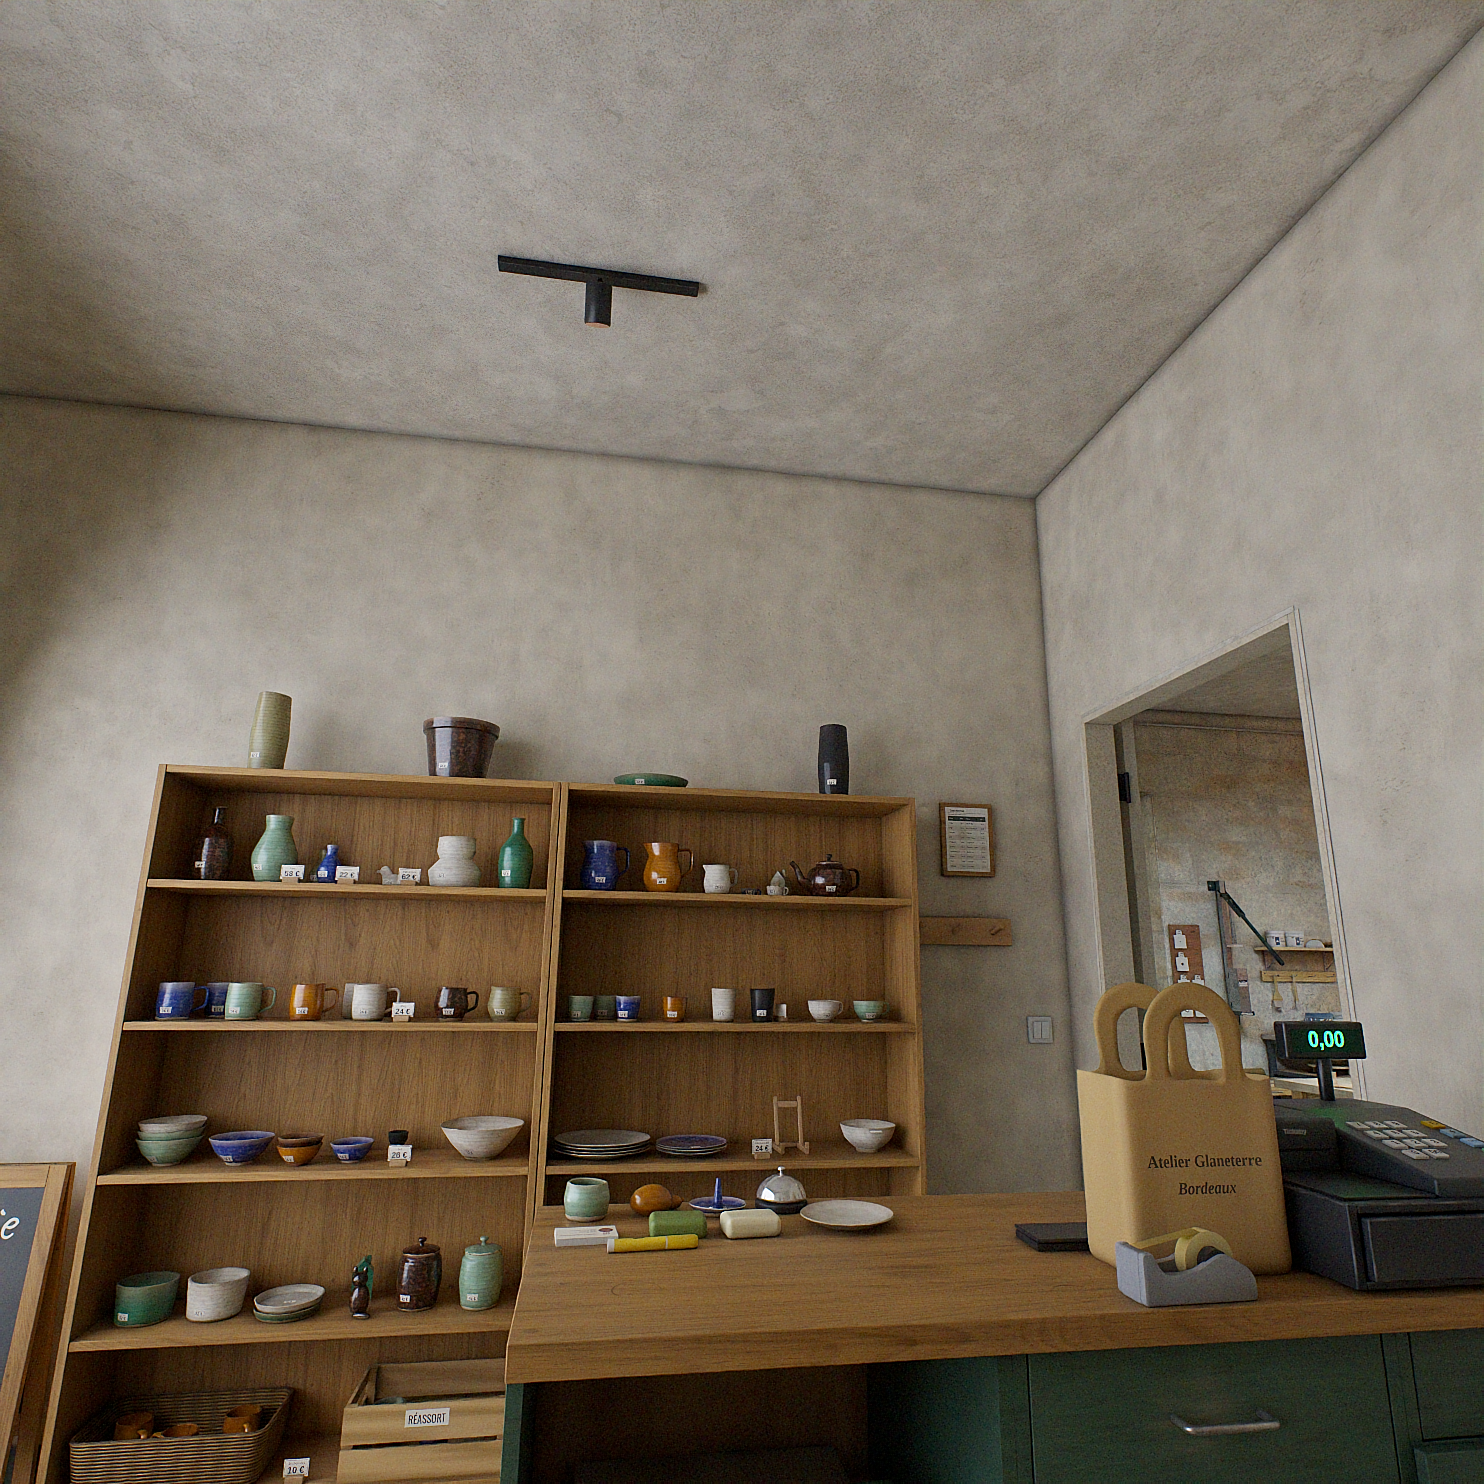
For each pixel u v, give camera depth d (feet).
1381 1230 3.658
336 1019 8.056
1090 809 9.480
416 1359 7.938
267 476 9.581
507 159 6.540
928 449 10.100
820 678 10.093
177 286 7.812
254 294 7.890
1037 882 9.957
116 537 9.173
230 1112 8.140
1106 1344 3.364
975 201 6.847
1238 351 7.592
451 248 7.359
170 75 5.955
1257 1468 3.473
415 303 7.974
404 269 7.587
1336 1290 3.674
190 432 9.553
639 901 8.622
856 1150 8.504
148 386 9.175
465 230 7.177
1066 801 9.984
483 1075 8.556
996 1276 3.790
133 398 9.375
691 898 8.385
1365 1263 3.678
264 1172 7.310
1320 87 5.939
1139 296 7.783
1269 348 7.231
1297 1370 3.584
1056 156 6.463
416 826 8.980
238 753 8.888
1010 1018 9.553
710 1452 4.667
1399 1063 5.743
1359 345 6.348
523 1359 3.042
